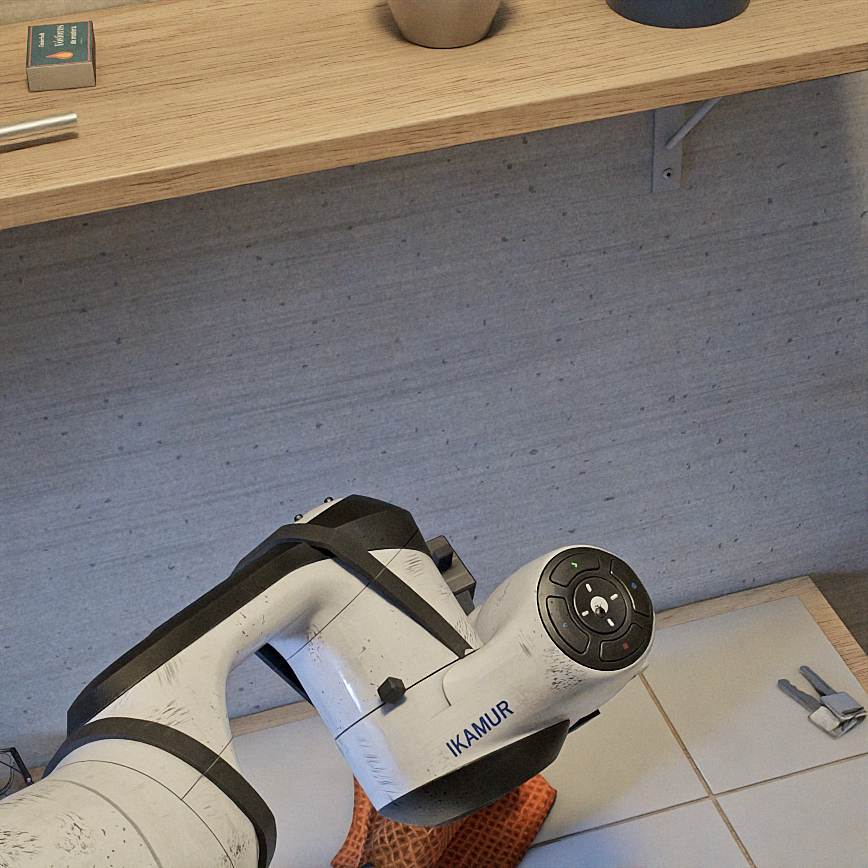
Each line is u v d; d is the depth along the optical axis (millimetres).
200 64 1076
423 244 1310
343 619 1005
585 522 1512
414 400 1386
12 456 1304
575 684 995
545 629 991
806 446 1540
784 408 1508
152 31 1110
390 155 1024
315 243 1282
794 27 1093
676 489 1522
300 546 999
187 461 1354
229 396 1333
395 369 1365
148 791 822
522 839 1396
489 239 1325
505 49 1081
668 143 1313
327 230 1279
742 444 1517
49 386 1281
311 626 1010
